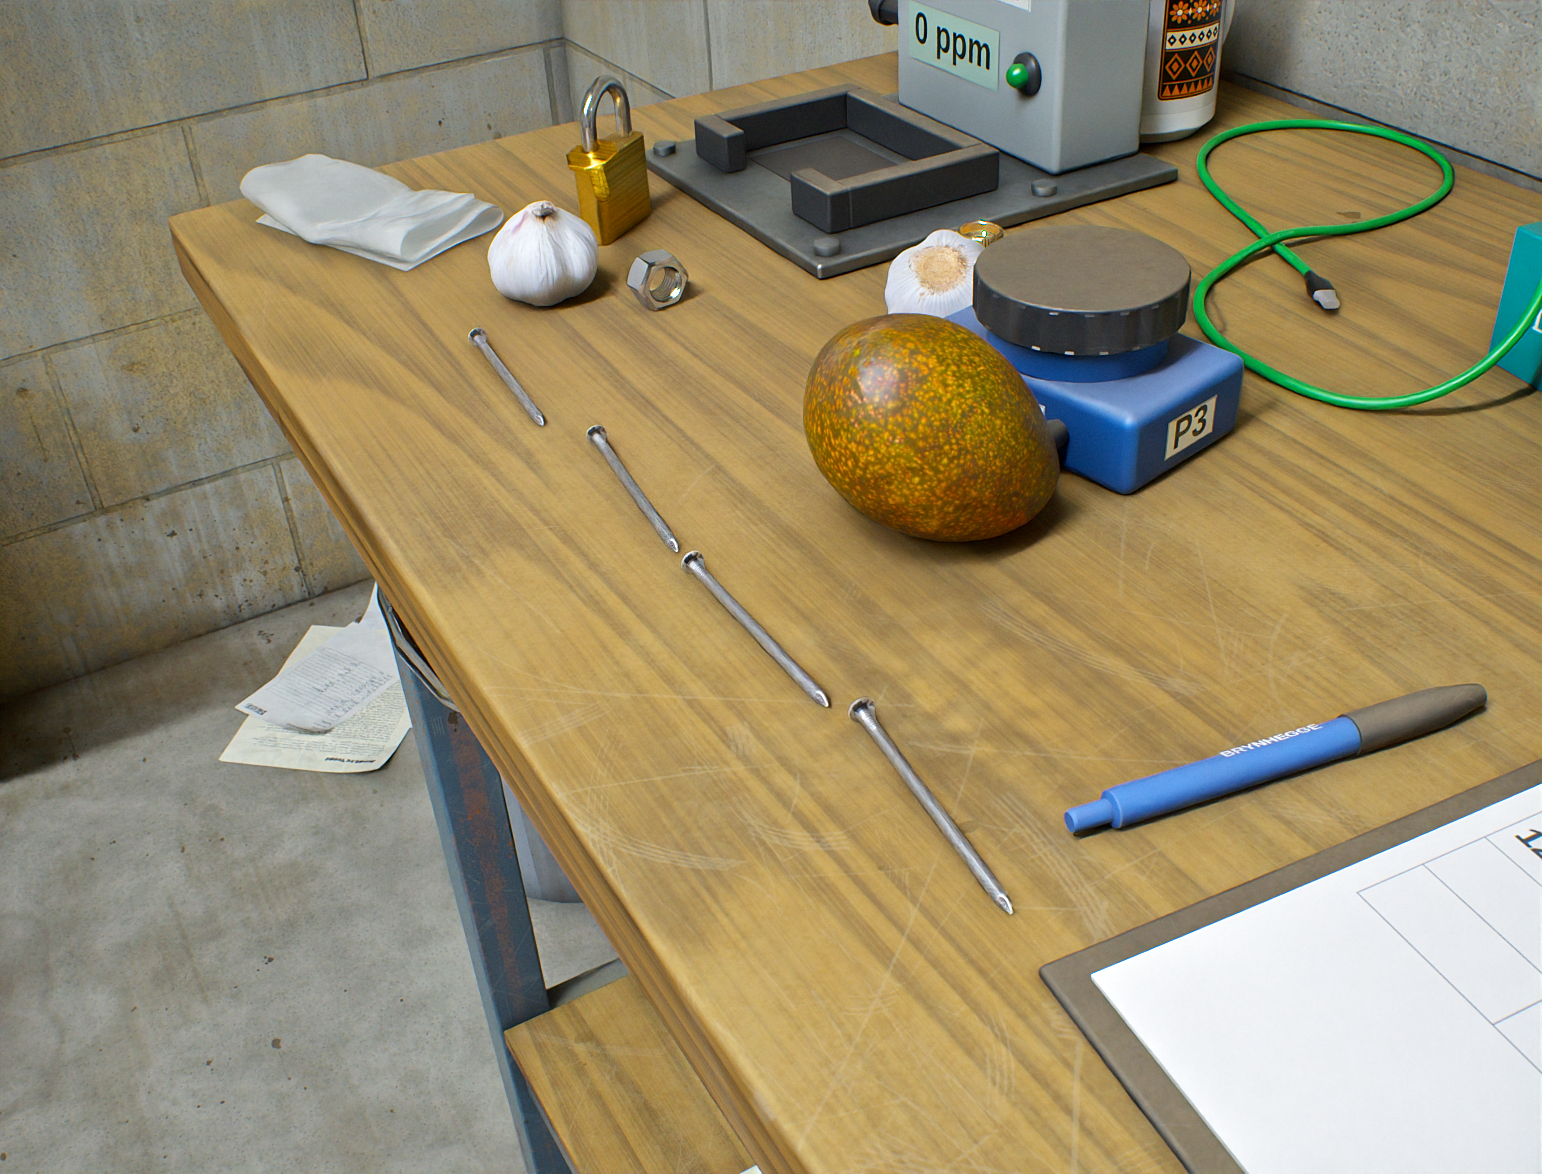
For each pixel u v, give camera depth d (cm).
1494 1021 35.4
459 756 102.8
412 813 175.0
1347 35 86.0
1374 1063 34.7
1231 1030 35.7
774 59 144.9
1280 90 91.8
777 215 77.4
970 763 44.6
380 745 184.9
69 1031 150.9
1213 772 42.3
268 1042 149.0
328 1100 143.1
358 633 203.7
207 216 84.1
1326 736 43.2
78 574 191.9
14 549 186.0
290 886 166.3
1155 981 37.1
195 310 182.9
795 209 77.0
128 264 176.2
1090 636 49.3
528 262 69.3
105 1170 137.5
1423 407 60.2
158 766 183.7
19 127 163.0
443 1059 146.5
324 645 202.0
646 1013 119.3
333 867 168.4
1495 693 45.9
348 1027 150.1
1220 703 46.2
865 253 73.1
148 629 200.7
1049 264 57.2
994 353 50.5
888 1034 36.9
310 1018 151.2
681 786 44.5
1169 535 53.7
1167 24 81.2
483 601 52.5
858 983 38.2
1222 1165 33.0
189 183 175.2
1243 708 46.0
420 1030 149.5
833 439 50.1
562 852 45.8
